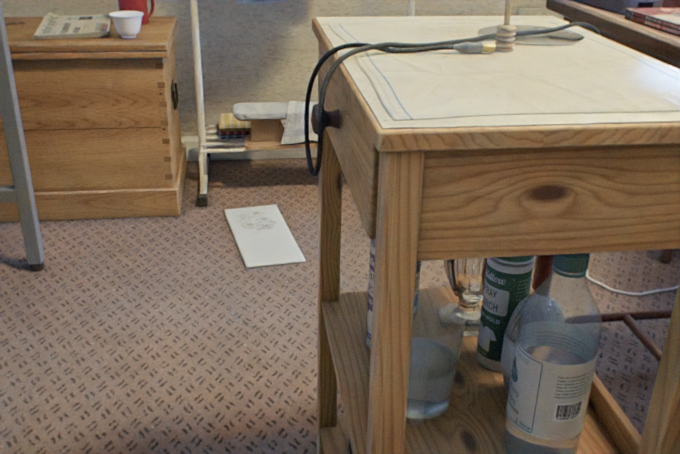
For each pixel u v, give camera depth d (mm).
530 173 581
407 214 574
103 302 1689
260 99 2494
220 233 2026
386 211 571
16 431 1294
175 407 1360
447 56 752
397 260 590
